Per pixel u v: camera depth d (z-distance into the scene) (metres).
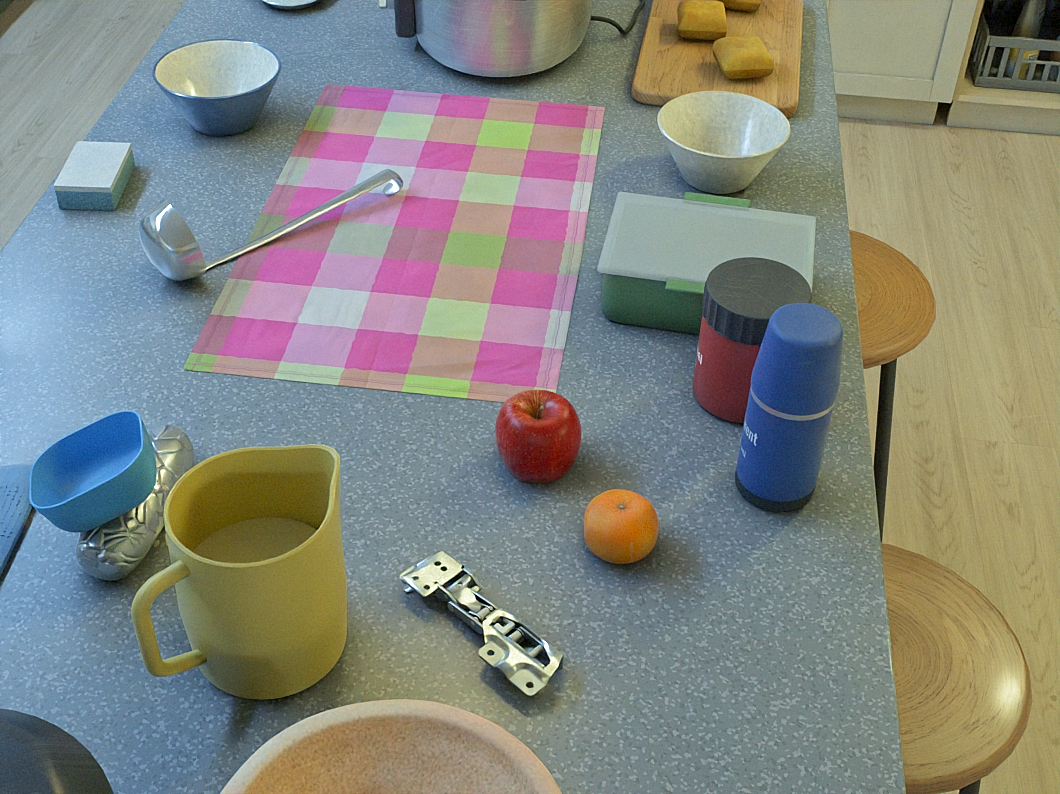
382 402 1.250
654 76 1.710
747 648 1.043
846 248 1.462
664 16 1.842
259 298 1.365
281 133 1.615
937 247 3.100
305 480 1.003
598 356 1.310
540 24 1.672
